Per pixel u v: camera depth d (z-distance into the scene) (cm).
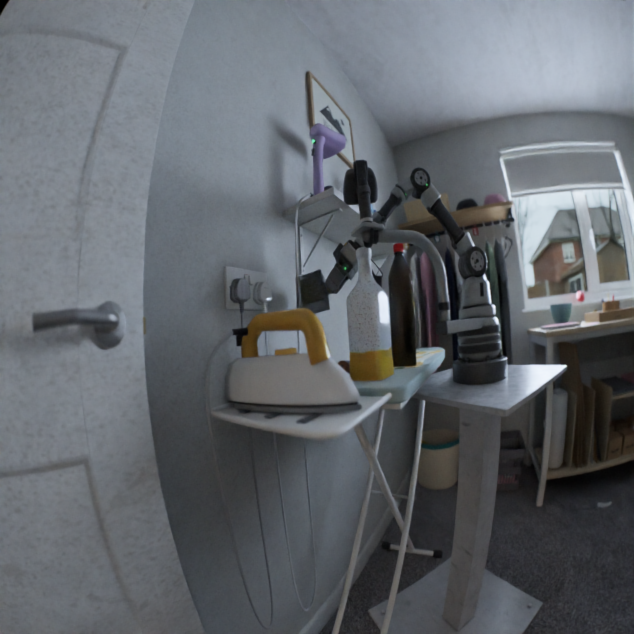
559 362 143.6
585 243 134.2
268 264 73.7
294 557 71.7
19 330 14.8
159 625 24.2
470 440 67.1
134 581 23.5
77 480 20.6
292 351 45.1
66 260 21.4
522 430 160.6
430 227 184.5
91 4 12.9
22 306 15.3
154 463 31.5
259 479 64.2
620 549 38.3
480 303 65.1
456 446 165.0
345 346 109.4
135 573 24.1
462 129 179.2
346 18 98.3
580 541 64.2
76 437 21.4
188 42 46.0
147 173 32.2
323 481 89.1
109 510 23.5
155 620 24.0
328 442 93.7
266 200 74.0
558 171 137.4
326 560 86.3
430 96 153.3
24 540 9.6
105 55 21.0
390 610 60.5
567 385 117.0
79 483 20.8
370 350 55.2
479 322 62.6
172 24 30.9
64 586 13.1
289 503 73.0
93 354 25.1
